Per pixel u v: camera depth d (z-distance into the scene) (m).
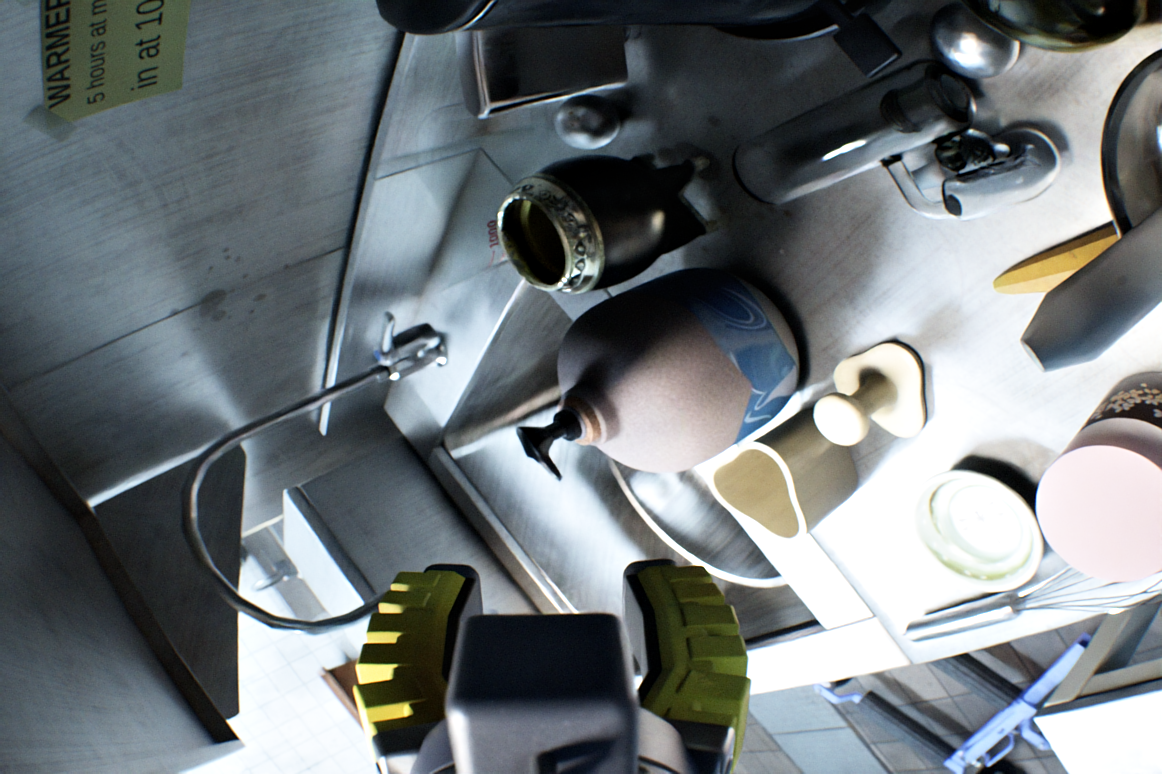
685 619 0.175
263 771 2.502
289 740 2.598
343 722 2.701
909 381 0.461
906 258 0.432
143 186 0.492
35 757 0.206
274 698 2.660
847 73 0.397
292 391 0.988
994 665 1.658
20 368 0.564
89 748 0.286
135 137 0.443
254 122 0.510
